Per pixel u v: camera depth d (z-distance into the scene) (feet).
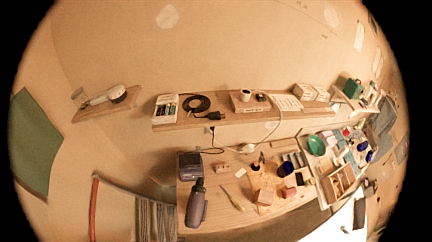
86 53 0.763
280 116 1.264
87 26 0.516
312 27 0.781
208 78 1.412
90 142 1.483
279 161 2.400
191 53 1.140
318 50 1.028
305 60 1.197
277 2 0.647
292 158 2.405
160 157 2.791
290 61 1.238
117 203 1.863
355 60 0.902
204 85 1.484
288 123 2.318
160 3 0.652
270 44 1.079
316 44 0.963
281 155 2.487
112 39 0.791
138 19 0.725
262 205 1.811
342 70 1.191
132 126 1.870
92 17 0.466
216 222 1.738
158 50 1.049
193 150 2.682
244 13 0.810
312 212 3.613
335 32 0.688
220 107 1.347
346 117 2.489
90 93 1.195
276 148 2.605
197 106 1.362
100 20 0.552
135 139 2.152
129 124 1.823
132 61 1.070
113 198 1.791
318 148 2.453
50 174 0.533
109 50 0.874
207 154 2.566
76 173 1.042
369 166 3.003
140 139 2.171
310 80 1.463
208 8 0.767
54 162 0.652
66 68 0.736
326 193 1.687
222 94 1.500
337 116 2.330
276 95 1.516
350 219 1.220
